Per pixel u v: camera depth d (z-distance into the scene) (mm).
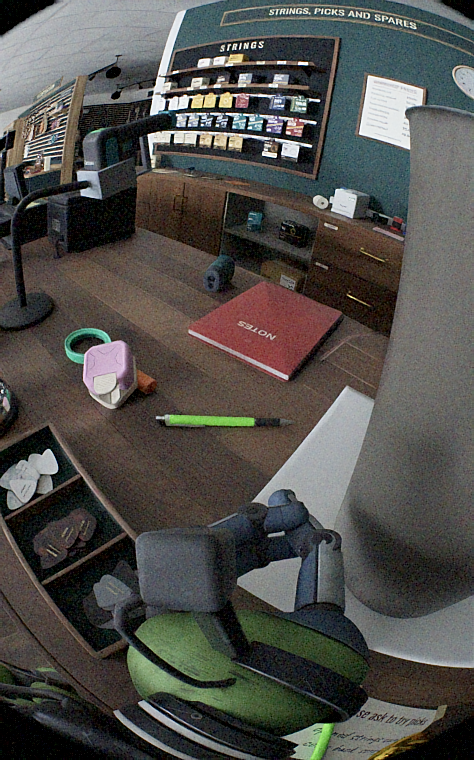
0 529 206
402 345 138
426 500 130
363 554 192
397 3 518
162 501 275
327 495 302
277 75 1450
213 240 2019
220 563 60
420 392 125
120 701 113
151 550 60
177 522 262
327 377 440
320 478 317
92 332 429
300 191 1934
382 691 134
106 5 748
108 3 711
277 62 1342
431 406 119
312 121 1607
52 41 1199
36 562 193
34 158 3786
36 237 737
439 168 84
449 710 69
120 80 5008
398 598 175
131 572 208
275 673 63
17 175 619
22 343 405
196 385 395
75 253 662
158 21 1633
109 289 545
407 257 128
